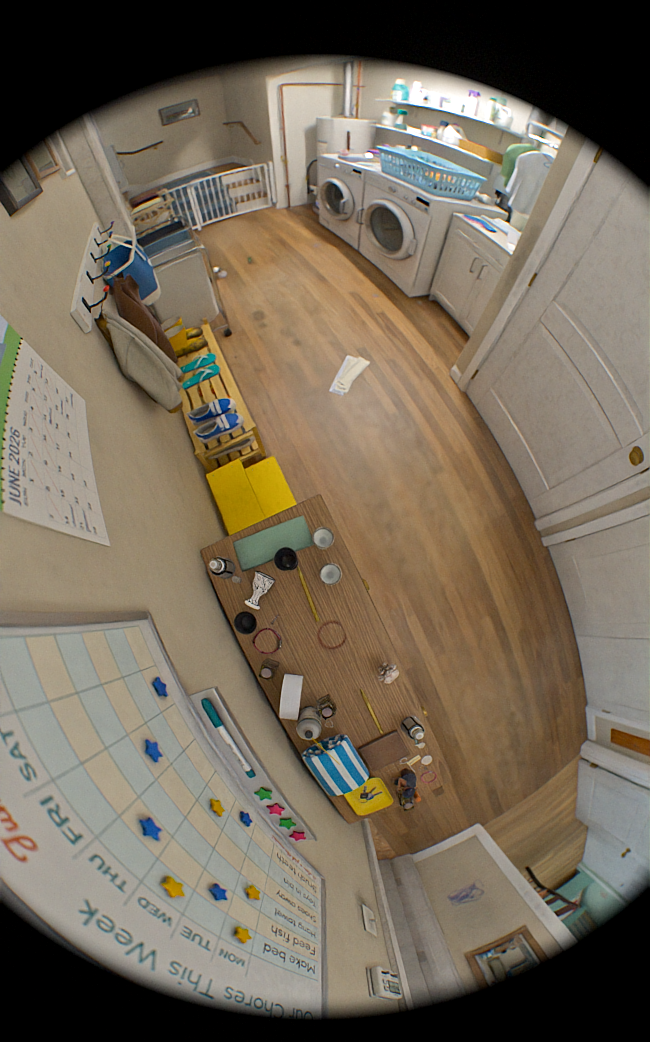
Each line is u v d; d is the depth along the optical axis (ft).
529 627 5.191
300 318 6.178
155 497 2.427
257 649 2.712
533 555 5.391
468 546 5.428
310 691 2.680
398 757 2.512
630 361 1.939
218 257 6.698
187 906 0.378
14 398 0.814
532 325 3.249
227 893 0.570
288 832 1.305
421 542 5.444
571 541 4.605
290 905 0.733
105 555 1.363
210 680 1.899
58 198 0.724
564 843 3.918
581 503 4.002
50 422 1.119
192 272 4.096
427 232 4.101
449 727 4.946
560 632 5.153
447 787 4.722
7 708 0.411
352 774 2.270
